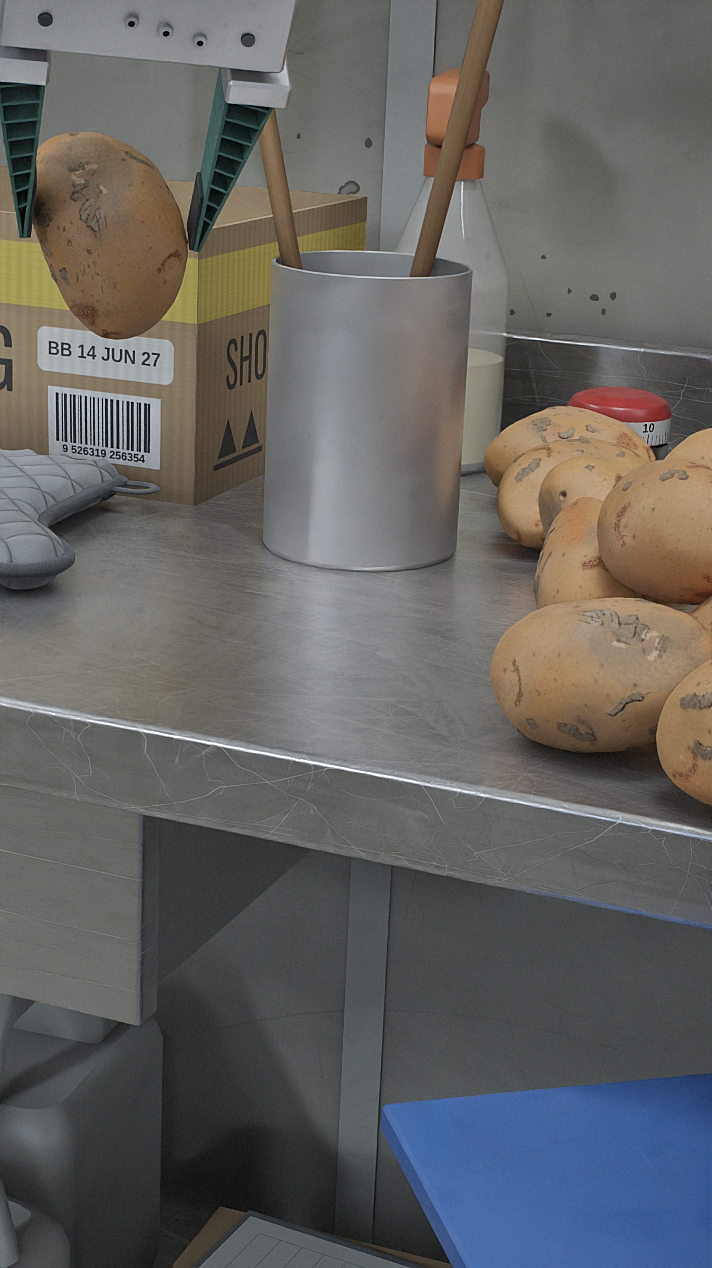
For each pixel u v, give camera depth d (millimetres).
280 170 1073
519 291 1423
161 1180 1737
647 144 1365
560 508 1002
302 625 993
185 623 988
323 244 1320
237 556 1105
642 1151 785
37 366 1218
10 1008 1423
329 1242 1367
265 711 876
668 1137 795
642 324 1397
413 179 1429
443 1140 786
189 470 1199
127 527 1153
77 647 947
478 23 992
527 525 1110
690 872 778
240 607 1017
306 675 923
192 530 1152
